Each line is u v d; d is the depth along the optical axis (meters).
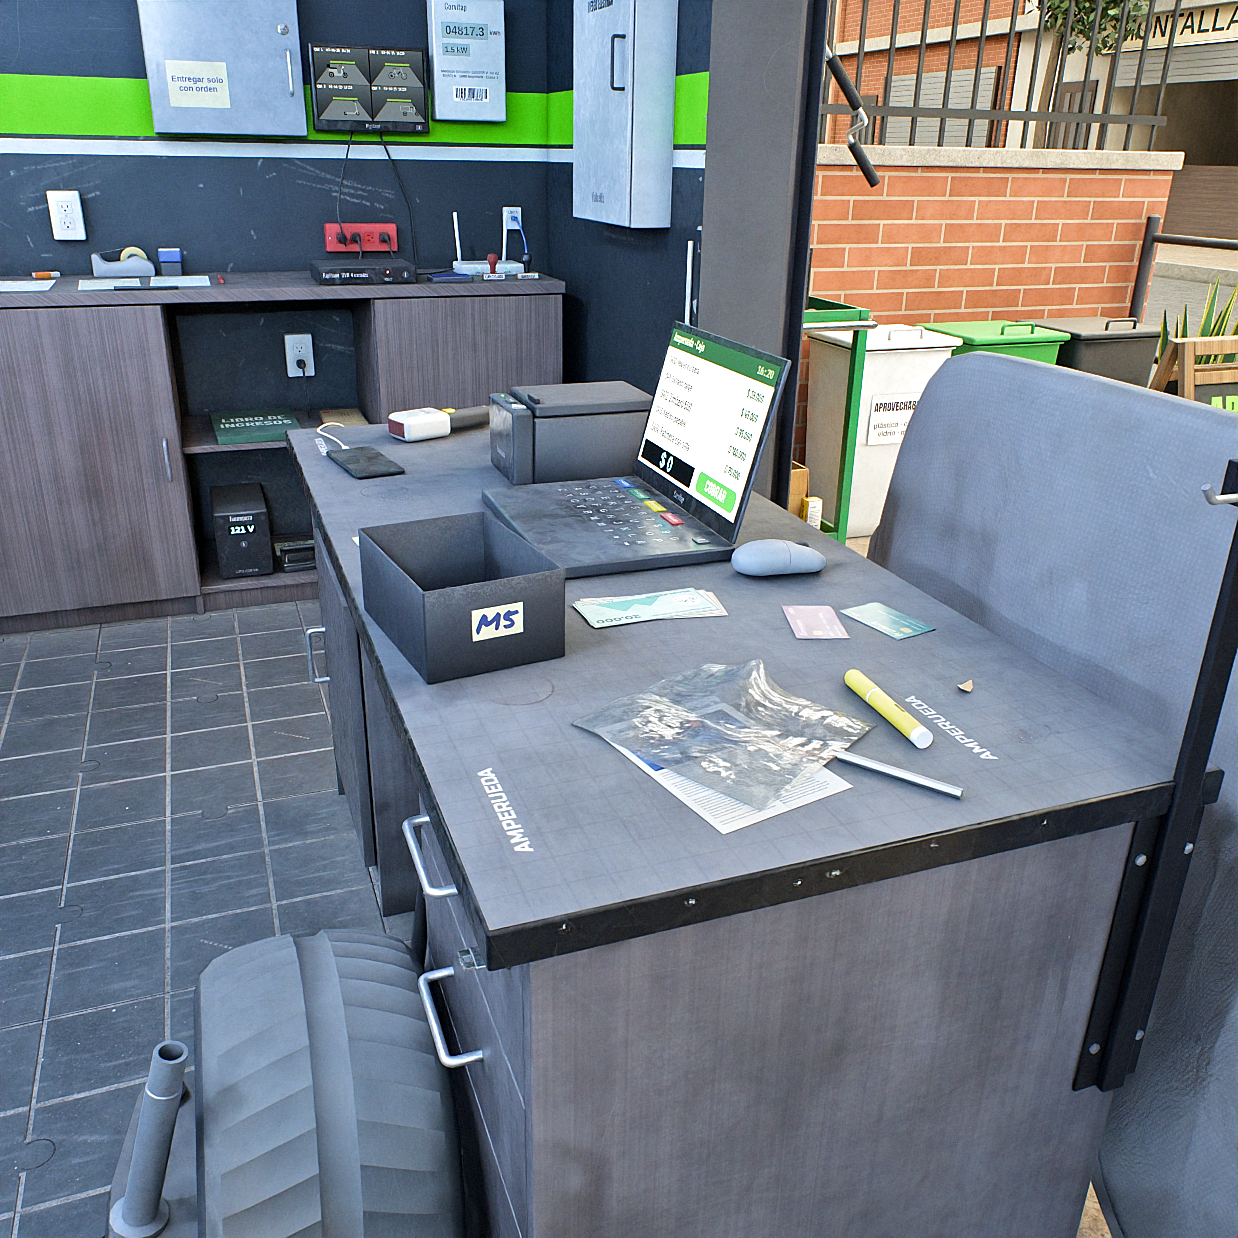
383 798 1.730
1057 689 1.009
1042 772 0.872
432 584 1.180
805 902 0.782
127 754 2.286
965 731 0.932
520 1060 0.779
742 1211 0.889
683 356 1.479
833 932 0.804
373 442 1.815
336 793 2.161
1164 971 1.094
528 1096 0.768
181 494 2.818
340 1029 0.995
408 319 2.854
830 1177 0.913
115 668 2.660
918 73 3.605
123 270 2.890
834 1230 0.943
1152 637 1.090
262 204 3.013
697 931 0.756
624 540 1.320
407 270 2.842
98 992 1.643
